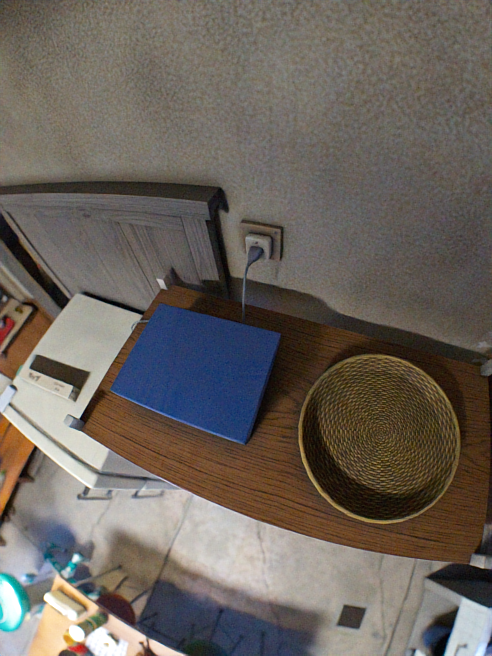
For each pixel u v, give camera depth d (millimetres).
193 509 1701
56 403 751
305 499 399
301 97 297
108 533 1554
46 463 1840
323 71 259
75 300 1013
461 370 513
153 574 1397
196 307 645
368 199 388
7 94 366
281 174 407
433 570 1292
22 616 623
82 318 955
